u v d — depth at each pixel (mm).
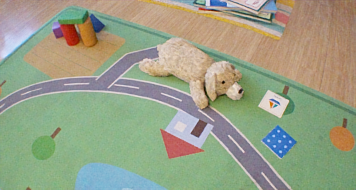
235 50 654
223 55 639
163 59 565
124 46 680
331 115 506
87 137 509
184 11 778
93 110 551
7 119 546
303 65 611
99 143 499
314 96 542
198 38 690
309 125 496
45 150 491
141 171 458
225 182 436
